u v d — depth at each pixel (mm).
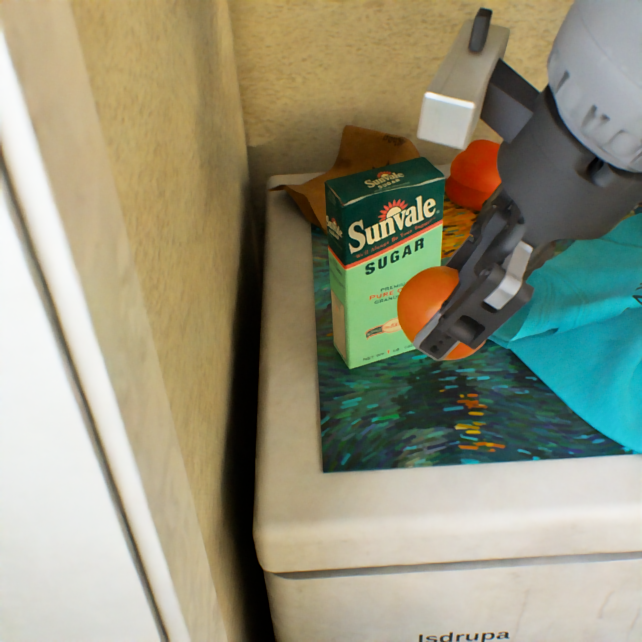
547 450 610
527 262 402
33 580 337
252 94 1013
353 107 1029
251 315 979
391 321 673
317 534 569
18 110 207
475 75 371
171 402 446
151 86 445
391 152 926
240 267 880
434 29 967
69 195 239
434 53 986
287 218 909
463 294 415
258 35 964
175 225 493
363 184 602
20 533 315
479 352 704
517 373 680
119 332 288
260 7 943
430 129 368
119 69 372
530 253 404
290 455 623
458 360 697
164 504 346
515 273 391
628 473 591
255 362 995
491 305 406
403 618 650
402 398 663
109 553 326
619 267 776
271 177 995
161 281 439
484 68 377
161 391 355
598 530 573
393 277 645
